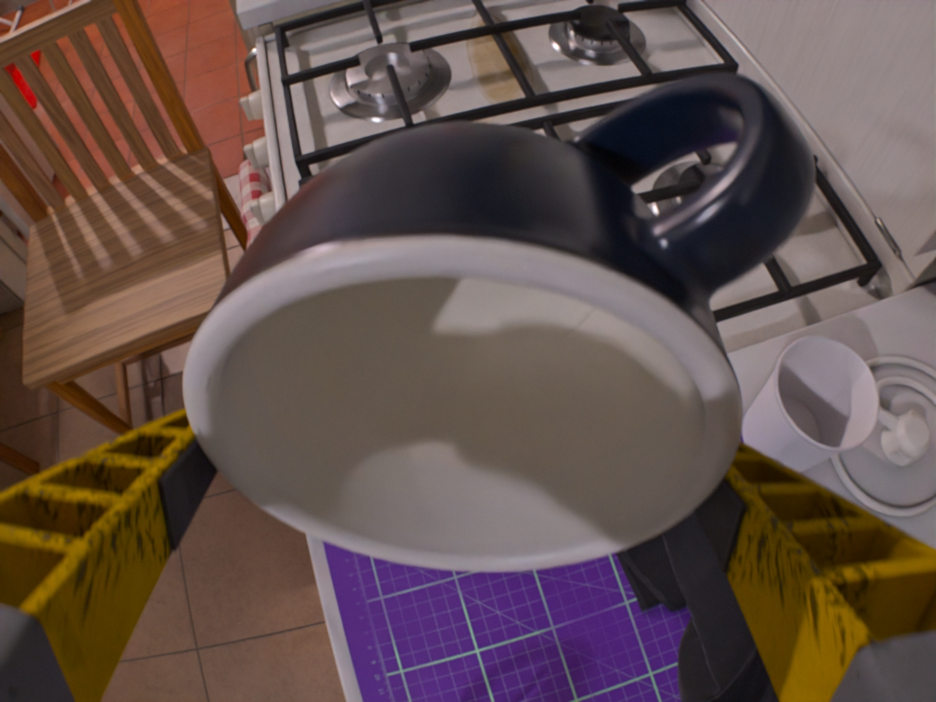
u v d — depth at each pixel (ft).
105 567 0.252
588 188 0.287
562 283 0.242
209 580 4.190
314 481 0.437
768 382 1.288
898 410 1.431
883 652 0.198
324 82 2.301
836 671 0.215
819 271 1.813
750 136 0.252
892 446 1.348
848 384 1.286
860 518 0.300
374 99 2.187
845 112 1.672
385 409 0.498
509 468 0.490
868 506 1.333
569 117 1.989
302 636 4.002
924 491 1.332
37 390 4.949
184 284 3.481
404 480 0.481
